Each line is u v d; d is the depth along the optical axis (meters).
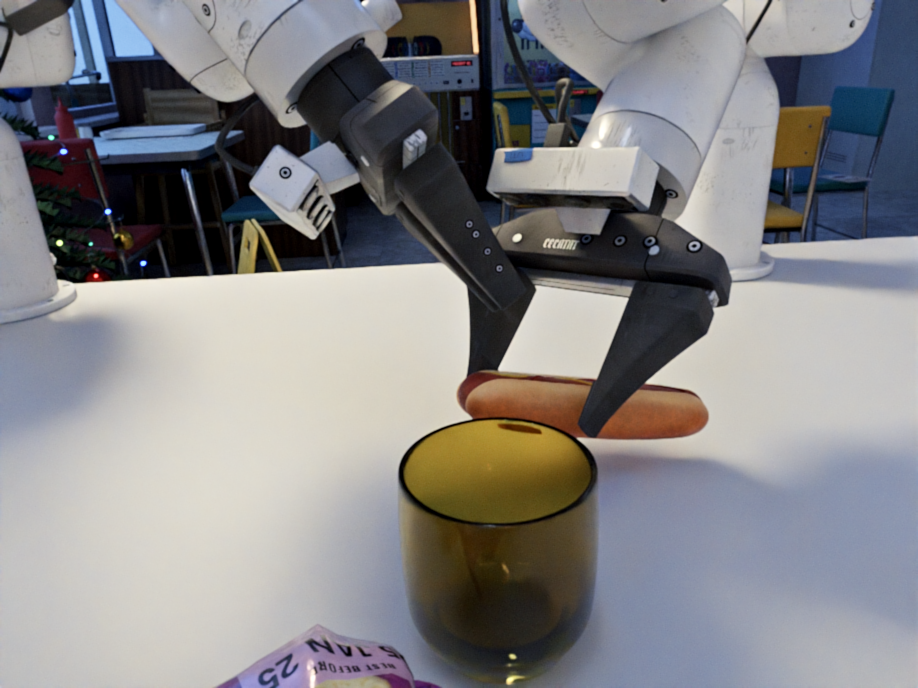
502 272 0.364
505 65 5.029
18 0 0.641
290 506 0.390
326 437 0.460
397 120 0.303
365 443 0.451
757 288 0.708
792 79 5.571
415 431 0.463
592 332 0.614
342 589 0.327
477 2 5.218
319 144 2.693
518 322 0.424
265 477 0.418
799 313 0.638
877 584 0.316
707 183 0.716
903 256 0.793
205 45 0.426
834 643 0.286
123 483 0.418
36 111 3.051
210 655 0.293
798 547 0.341
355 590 0.326
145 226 2.571
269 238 3.860
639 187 0.341
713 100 0.413
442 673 0.280
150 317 0.698
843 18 0.596
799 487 0.388
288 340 0.625
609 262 0.378
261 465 0.431
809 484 0.390
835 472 0.400
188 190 2.601
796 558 0.334
